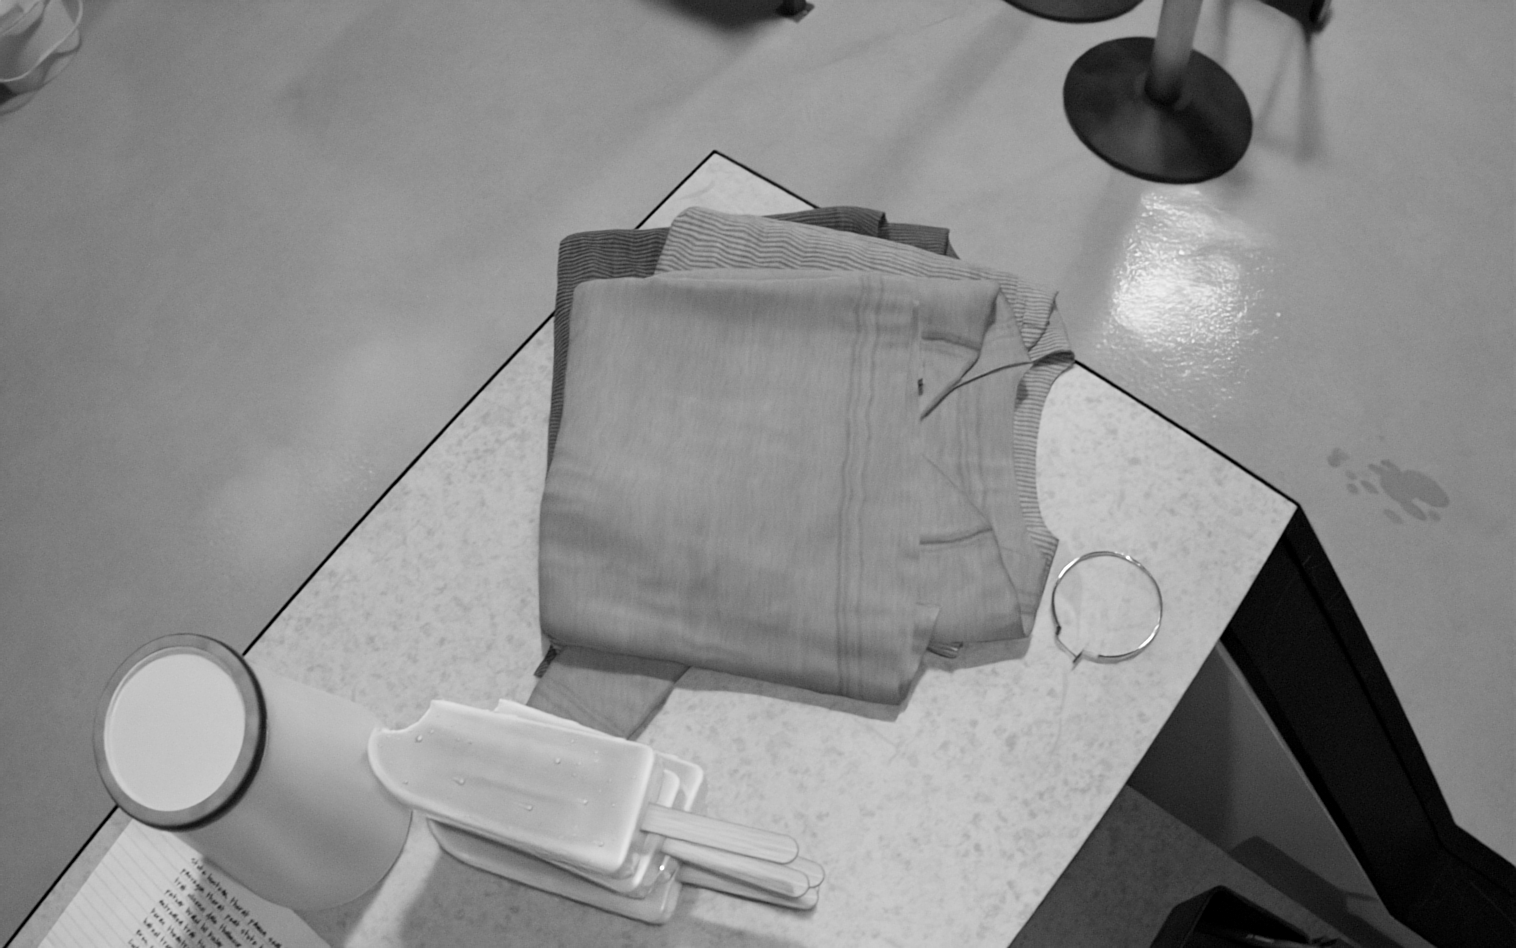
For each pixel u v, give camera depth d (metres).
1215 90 1.967
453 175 2.056
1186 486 0.543
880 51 2.095
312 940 0.485
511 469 0.577
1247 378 1.754
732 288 0.551
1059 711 0.504
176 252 2.055
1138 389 1.762
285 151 2.131
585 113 2.089
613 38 2.167
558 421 0.568
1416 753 0.613
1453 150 1.916
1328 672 0.561
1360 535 1.628
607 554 0.513
